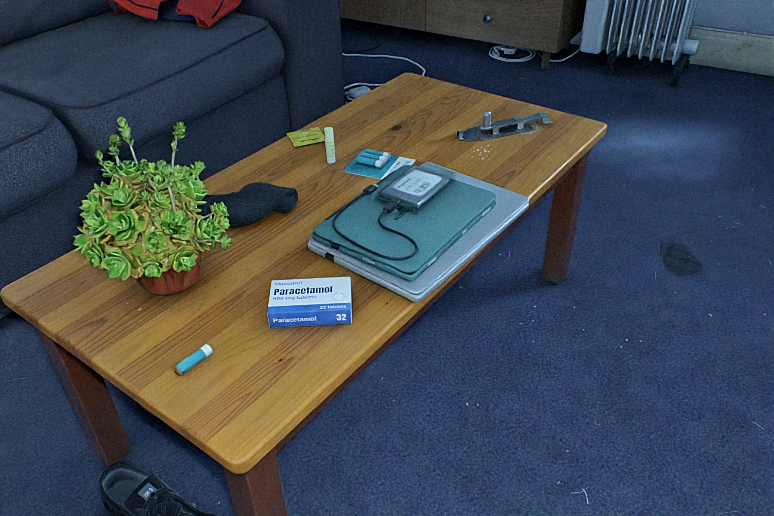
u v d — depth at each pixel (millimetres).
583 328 1437
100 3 1896
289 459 1183
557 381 1317
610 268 1602
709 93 2406
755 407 1255
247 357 843
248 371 823
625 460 1167
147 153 1631
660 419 1237
